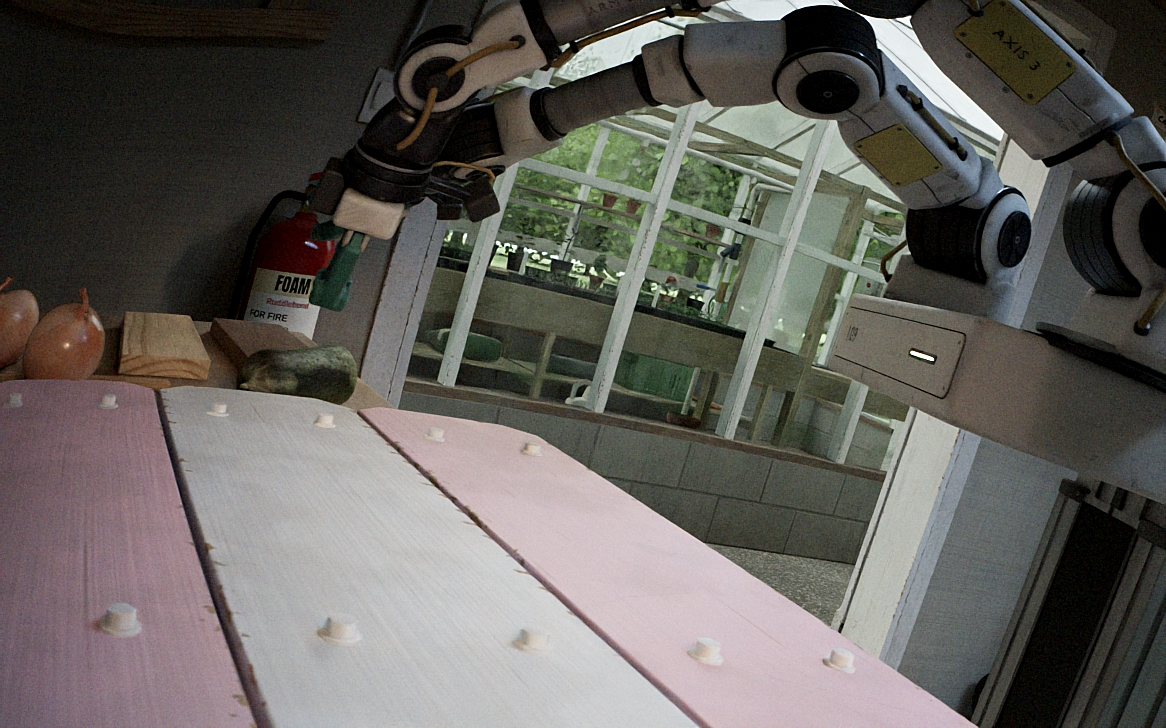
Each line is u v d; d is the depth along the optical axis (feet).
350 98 5.151
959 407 2.384
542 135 2.708
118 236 4.702
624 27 2.024
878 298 3.041
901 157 2.829
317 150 5.222
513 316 11.874
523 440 2.422
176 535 1.209
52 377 2.021
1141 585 3.011
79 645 0.874
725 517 14.536
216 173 4.904
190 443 1.611
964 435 9.211
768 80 2.535
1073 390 2.301
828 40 2.414
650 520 2.033
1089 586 3.242
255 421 1.876
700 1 1.960
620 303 12.372
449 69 1.919
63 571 1.004
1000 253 3.189
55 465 1.312
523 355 22.671
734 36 2.475
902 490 9.680
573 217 21.750
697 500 14.148
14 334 2.196
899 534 9.707
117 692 0.828
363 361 6.066
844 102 2.577
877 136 2.742
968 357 2.358
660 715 1.173
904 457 9.661
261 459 1.639
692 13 2.029
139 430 1.602
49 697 0.775
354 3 4.749
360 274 5.805
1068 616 3.327
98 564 1.052
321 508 1.486
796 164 12.896
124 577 1.045
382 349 6.093
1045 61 1.986
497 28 1.899
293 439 1.823
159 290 5.073
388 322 6.029
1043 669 3.411
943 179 2.926
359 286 5.840
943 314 2.537
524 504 1.857
